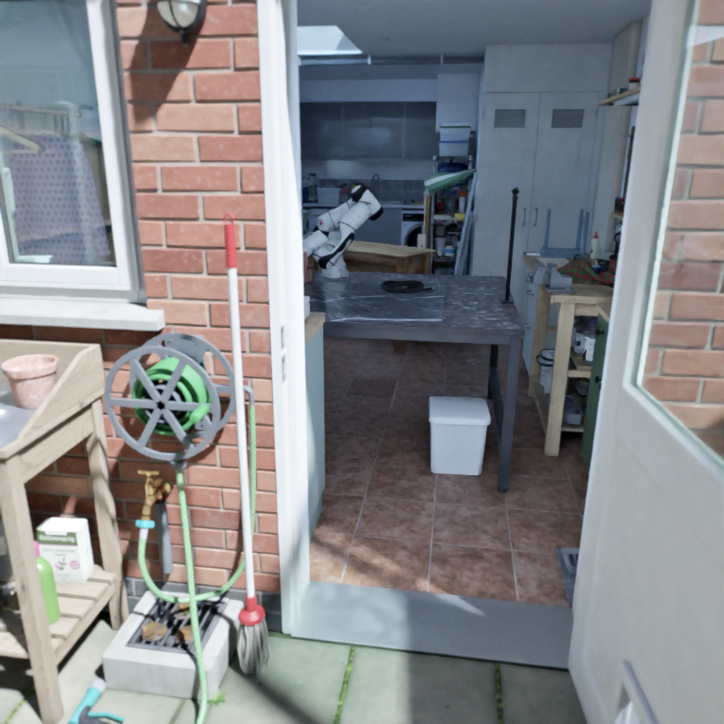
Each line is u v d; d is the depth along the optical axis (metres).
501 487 3.014
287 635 2.126
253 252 1.736
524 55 4.875
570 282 3.178
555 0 3.515
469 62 5.373
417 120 8.188
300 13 3.875
